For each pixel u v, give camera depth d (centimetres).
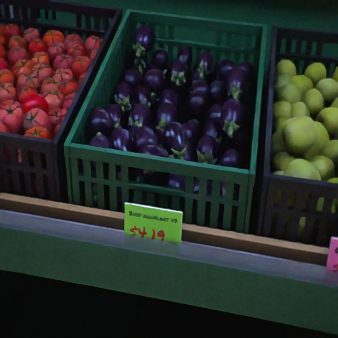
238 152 128.7
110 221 121.4
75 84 145.6
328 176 124.5
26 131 122.5
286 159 126.2
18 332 176.5
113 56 145.8
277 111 139.3
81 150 116.3
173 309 187.6
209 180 127.8
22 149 119.1
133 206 116.2
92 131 125.3
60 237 121.7
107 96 144.6
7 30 164.8
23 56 156.3
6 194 125.0
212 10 164.0
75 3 162.4
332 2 157.4
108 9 160.8
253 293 117.6
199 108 142.3
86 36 166.4
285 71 153.0
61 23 173.9
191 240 119.5
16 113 126.7
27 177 122.8
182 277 119.5
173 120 138.7
